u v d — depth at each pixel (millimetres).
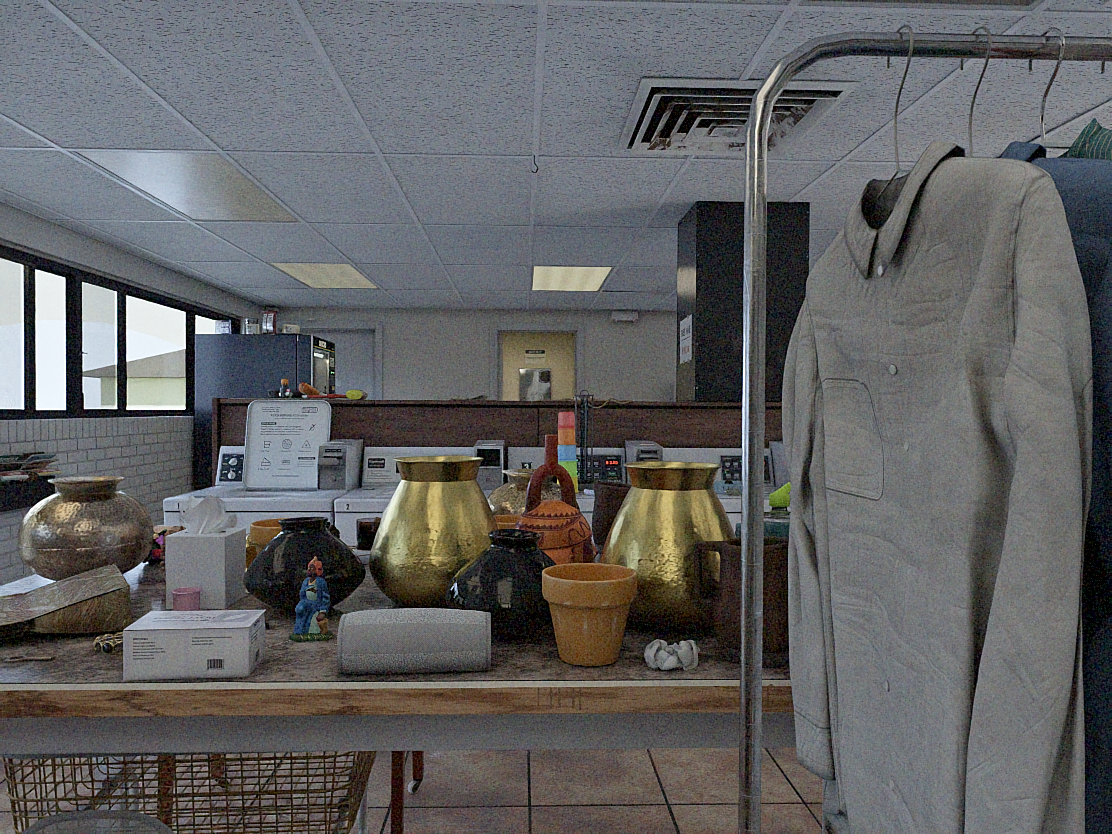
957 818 649
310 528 1467
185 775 2800
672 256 5267
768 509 3243
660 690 1117
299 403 3752
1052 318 548
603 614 1156
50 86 2513
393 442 3844
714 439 3896
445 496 1462
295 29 2134
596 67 2361
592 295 7109
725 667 1174
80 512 1622
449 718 1219
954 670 651
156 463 5650
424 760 2931
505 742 1223
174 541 1493
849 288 878
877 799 833
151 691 1093
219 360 6215
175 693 1094
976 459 623
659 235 4637
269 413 3737
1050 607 551
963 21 2069
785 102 2551
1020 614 573
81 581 1417
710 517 1341
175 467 5952
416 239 4783
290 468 3687
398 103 2648
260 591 1403
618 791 2701
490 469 3488
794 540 1014
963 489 635
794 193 3719
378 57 2301
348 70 2392
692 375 3922
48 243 4342
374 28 2126
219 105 2667
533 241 4825
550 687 1111
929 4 1978
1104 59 795
